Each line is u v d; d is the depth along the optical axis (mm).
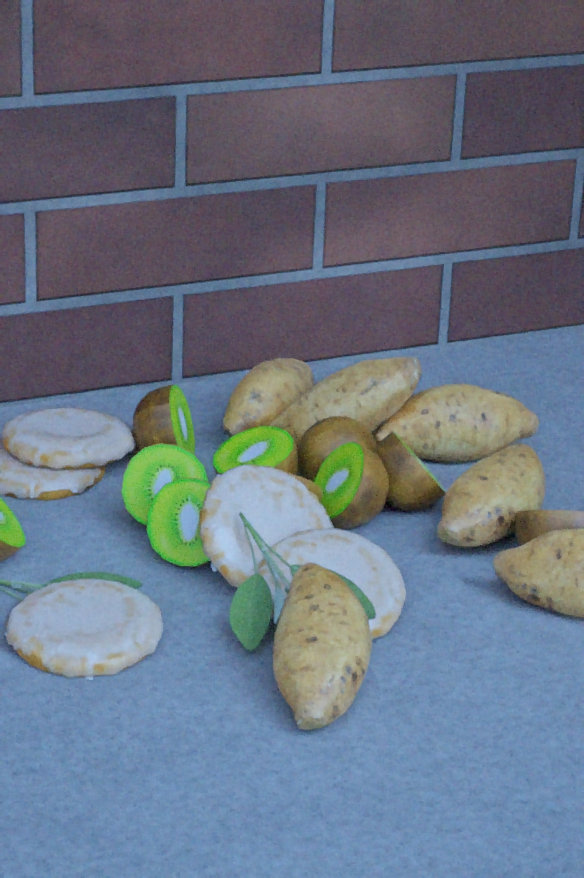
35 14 1390
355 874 996
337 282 1570
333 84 1503
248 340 1558
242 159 1496
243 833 1024
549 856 1015
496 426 1417
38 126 1422
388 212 1565
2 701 1128
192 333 1535
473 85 1552
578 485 1409
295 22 1471
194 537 1268
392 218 1568
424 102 1540
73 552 1292
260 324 1557
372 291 1586
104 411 1495
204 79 1459
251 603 1191
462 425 1412
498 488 1301
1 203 1432
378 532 1333
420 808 1049
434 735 1113
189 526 1270
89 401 1510
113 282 1492
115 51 1423
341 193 1541
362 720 1124
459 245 1603
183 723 1114
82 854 1003
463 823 1038
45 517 1335
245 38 1460
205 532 1235
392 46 1511
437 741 1107
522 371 1595
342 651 1112
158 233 1491
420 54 1523
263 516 1251
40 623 1173
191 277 1517
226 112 1476
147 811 1038
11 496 1359
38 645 1159
